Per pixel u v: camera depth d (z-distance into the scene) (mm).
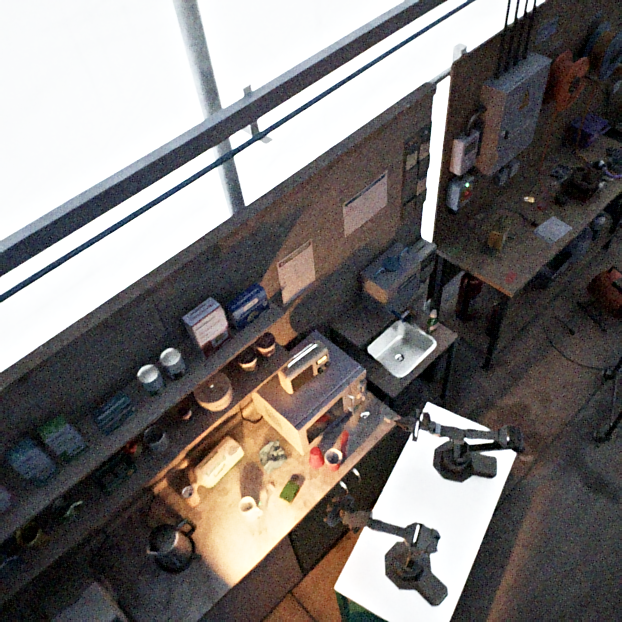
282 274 2590
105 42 1900
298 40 2465
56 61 1825
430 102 2679
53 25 1759
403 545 2629
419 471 2837
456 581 2527
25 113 1847
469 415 3921
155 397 2218
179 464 2844
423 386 3975
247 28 2255
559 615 3156
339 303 3119
